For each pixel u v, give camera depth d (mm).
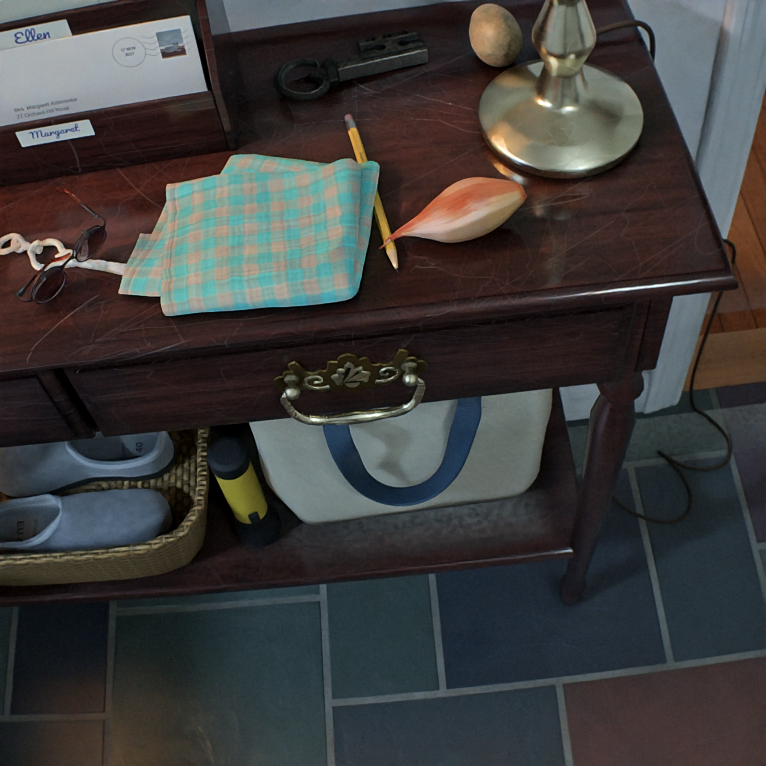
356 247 705
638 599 1314
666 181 707
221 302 695
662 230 683
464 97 786
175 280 710
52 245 771
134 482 1322
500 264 690
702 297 1245
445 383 796
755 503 1356
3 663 1417
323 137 786
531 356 767
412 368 764
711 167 1037
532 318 729
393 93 801
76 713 1361
